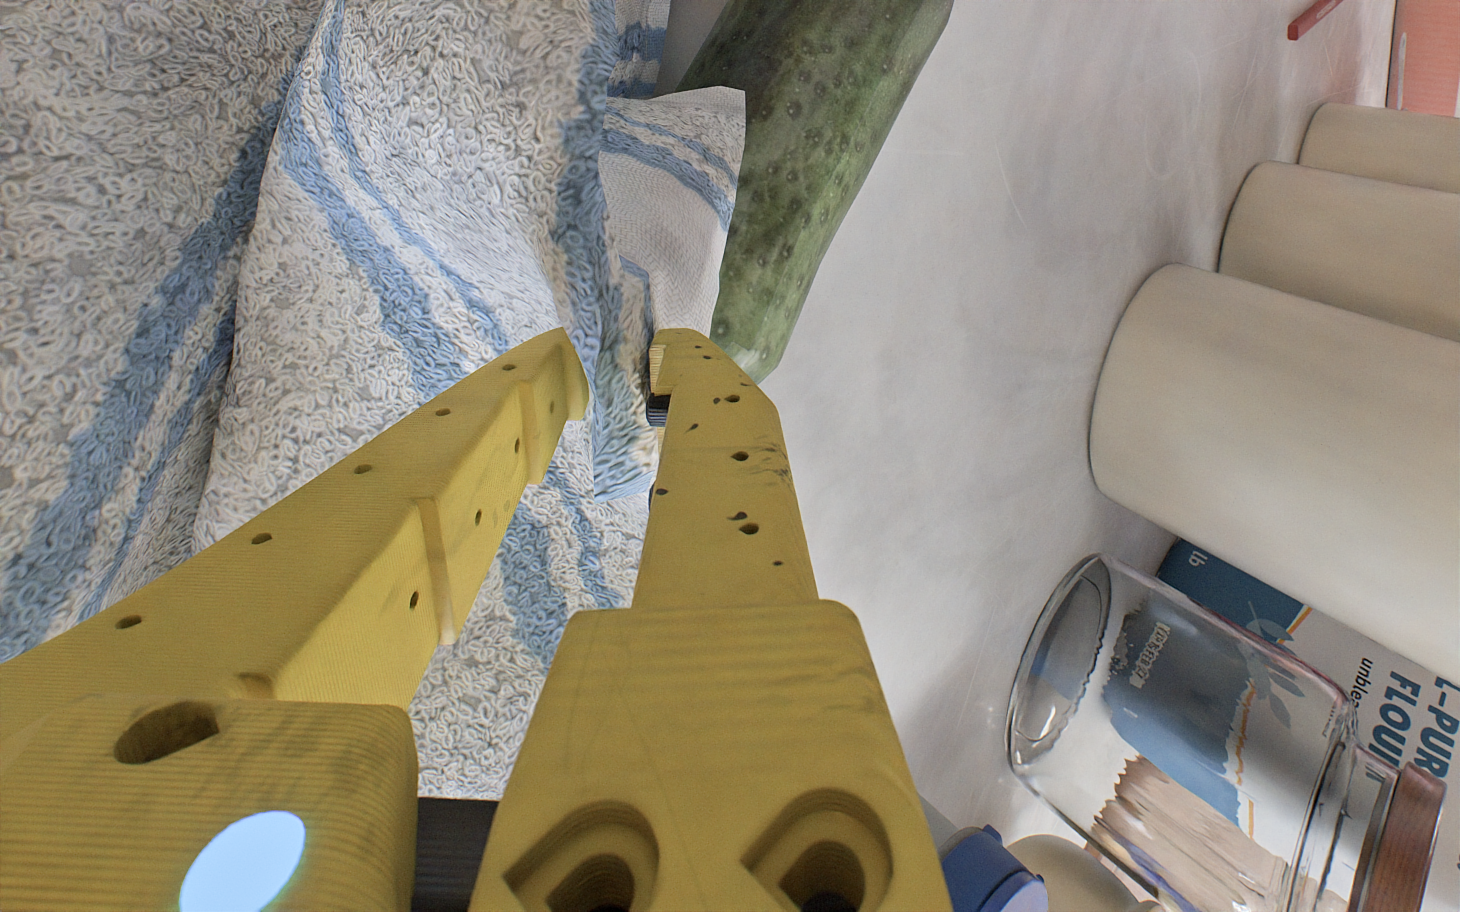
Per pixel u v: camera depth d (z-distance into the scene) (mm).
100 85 122
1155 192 470
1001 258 359
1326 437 377
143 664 57
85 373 111
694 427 86
